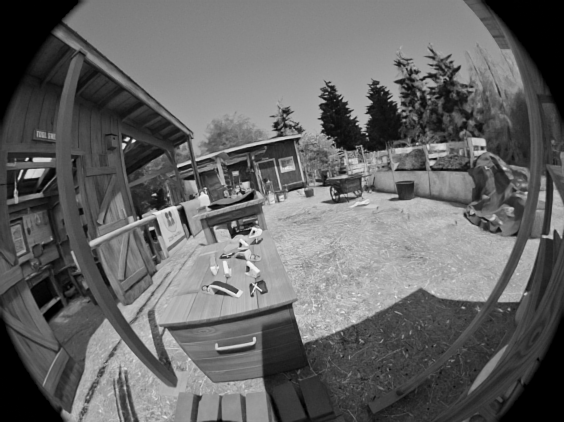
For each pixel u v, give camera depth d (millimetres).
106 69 884
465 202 2253
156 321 1353
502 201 1243
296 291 1573
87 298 1725
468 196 2154
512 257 107
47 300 1105
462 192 2282
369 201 3926
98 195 1478
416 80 11985
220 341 653
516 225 851
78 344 730
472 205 1858
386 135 17103
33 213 1120
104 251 1471
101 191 1531
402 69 12762
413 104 13564
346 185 4354
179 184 4819
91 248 531
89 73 763
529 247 559
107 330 1109
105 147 1689
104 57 749
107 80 1132
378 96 17775
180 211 1958
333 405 466
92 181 1378
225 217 1710
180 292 813
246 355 693
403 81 13546
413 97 13165
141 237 2430
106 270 1501
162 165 16346
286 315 675
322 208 4558
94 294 483
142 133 2856
